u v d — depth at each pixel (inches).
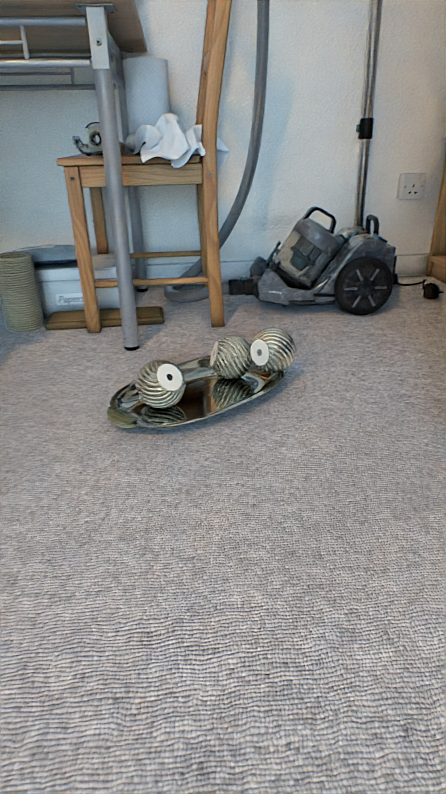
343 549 26.61
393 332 55.26
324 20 62.08
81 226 51.38
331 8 61.60
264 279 59.06
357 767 17.46
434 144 69.62
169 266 73.21
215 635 22.16
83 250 52.45
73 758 17.87
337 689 19.92
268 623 22.66
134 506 29.99
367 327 56.81
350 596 23.90
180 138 46.71
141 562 26.04
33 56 61.02
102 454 34.97
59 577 25.24
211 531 27.99
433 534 27.48
